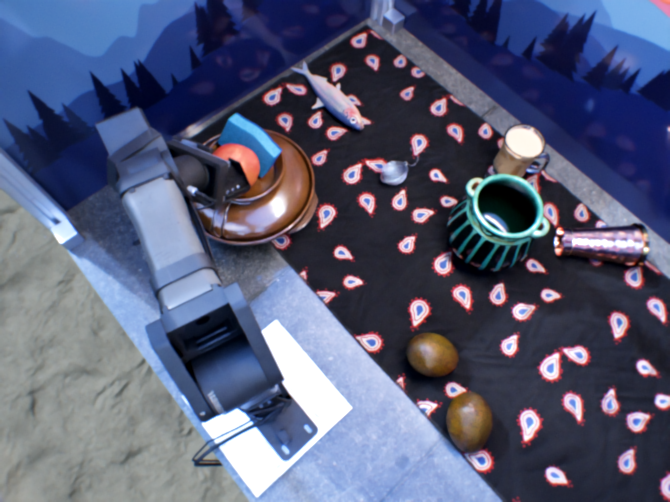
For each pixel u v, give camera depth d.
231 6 0.891
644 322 0.914
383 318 0.904
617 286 0.942
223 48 0.952
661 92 0.803
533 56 0.957
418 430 0.828
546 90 0.984
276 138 0.936
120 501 1.521
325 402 0.833
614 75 0.850
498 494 0.791
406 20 1.174
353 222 0.981
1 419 1.607
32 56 0.705
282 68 1.121
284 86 1.109
